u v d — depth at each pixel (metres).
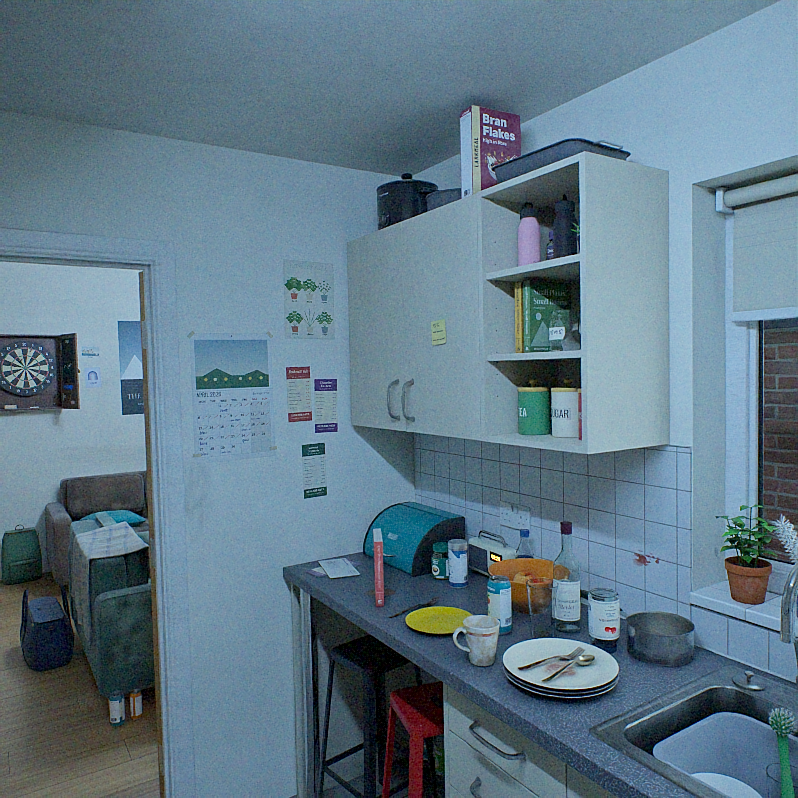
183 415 2.262
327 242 2.541
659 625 1.720
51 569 5.017
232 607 2.375
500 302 1.906
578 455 2.000
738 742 1.396
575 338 1.661
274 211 2.421
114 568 3.202
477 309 1.891
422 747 1.819
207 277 2.294
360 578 2.299
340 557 2.565
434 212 2.048
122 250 2.126
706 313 1.701
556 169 1.613
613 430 1.615
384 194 2.402
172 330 2.217
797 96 1.434
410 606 2.016
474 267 1.895
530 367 1.977
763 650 1.543
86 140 2.076
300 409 2.497
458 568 2.169
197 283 2.276
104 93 1.852
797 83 1.432
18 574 5.186
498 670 1.576
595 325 1.570
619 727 1.312
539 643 1.641
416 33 1.560
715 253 1.716
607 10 1.478
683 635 1.569
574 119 1.966
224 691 2.367
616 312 1.610
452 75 1.788
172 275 2.212
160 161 2.199
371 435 2.671
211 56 1.650
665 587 1.761
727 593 1.672
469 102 1.972
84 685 3.469
